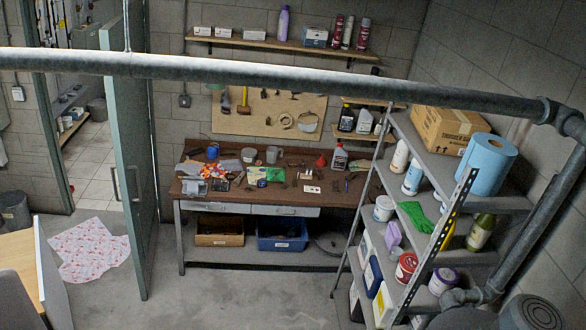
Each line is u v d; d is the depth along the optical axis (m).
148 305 2.554
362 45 2.388
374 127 2.916
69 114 4.092
